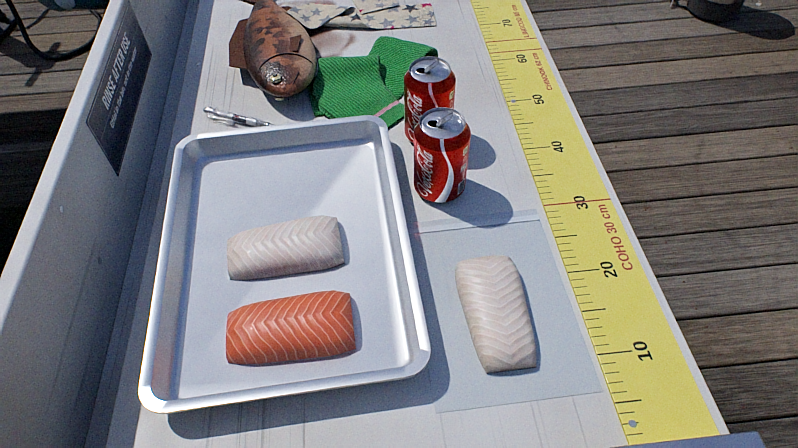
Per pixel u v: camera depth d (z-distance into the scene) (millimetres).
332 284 635
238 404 555
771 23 2508
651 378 559
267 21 908
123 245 708
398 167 753
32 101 2063
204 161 761
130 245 728
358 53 916
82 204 616
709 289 1665
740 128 2096
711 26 2506
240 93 858
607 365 568
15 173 2187
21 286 497
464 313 611
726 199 1881
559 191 715
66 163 592
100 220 654
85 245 614
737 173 1952
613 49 2416
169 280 615
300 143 770
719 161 1998
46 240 542
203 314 615
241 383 564
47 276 538
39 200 554
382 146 730
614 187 1924
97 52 708
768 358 1529
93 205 641
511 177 737
